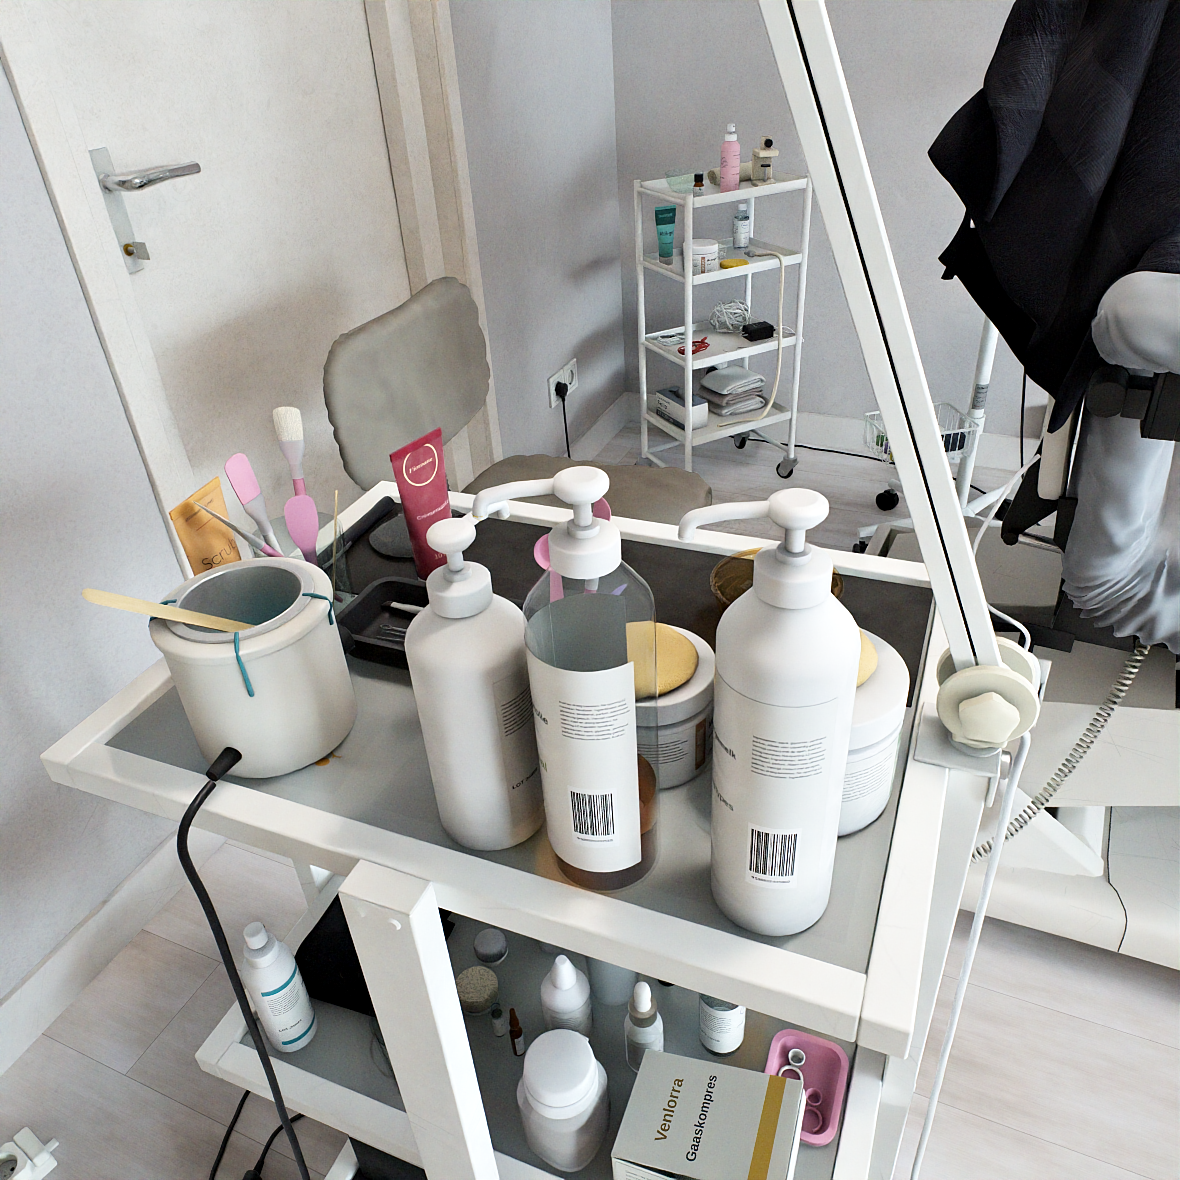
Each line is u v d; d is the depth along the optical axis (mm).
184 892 1582
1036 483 1365
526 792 550
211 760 625
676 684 564
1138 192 935
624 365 3014
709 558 825
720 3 2367
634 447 2937
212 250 1546
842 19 2280
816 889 492
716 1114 707
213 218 1536
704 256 2257
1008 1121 1206
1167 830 1418
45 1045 1364
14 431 1187
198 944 1495
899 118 2342
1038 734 1337
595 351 2786
